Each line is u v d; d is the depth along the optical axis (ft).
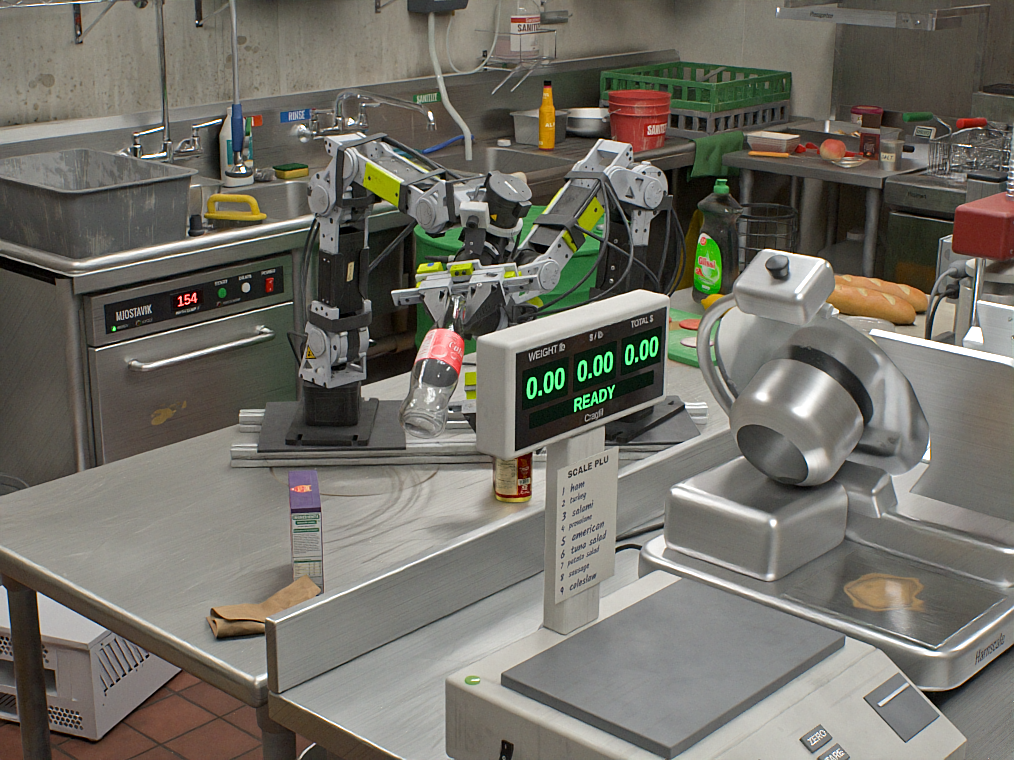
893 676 5.318
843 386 6.227
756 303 5.946
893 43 18.140
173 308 12.423
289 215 15.355
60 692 10.976
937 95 17.917
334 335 7.912
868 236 16.386
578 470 5.305
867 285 11.007
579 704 4.926
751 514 6.106
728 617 5.516
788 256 5.987
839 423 6.110
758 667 5.167
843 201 19.051
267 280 13.056
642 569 6.420
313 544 6.402
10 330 12.743
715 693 4.999
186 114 14.668
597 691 5.006
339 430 8.052
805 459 6.488
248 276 12.929
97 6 13.830
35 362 12.587
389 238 14.232
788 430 6.077
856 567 6.242
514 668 5.147
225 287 12.774
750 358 6.480
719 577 6.176
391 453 8.014
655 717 4.853
